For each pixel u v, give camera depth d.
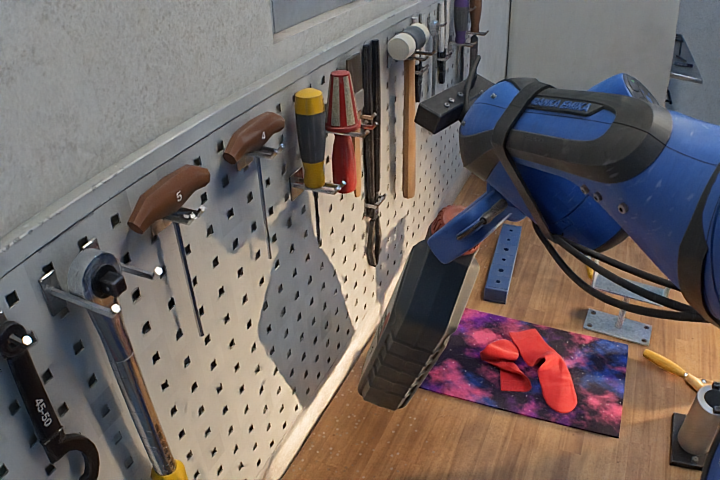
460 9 1.197
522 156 0.421
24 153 0.380
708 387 0.871
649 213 0.306
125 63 0.454
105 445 0.492
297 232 0.771
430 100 0.634
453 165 1.516
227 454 0.708
